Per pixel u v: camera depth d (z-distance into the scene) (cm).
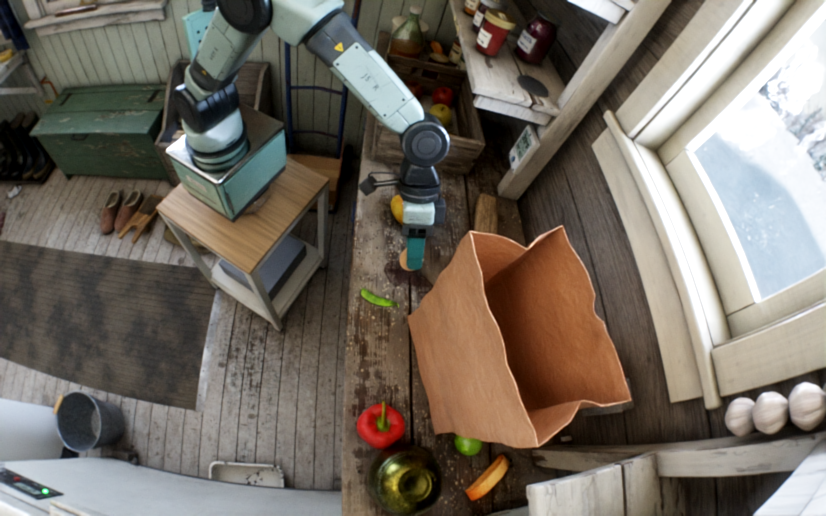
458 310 43.8
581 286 42.6
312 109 166.5
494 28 62.2
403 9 119.9
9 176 123.1
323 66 143.3
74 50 101.0
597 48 52.6
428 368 59.5
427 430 59.5
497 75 65.3
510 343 60.0
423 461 46.5
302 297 153.0
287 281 139.1
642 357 49.4
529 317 53.4
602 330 38.5
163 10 100.8
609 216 61.7
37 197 127.8
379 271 73.1
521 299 55.3
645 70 51.0
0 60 75.1
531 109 66.3
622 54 51.0
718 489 28.8
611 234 60.8
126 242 137.9
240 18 34.2
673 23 42.6
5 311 95.6
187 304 134.9
